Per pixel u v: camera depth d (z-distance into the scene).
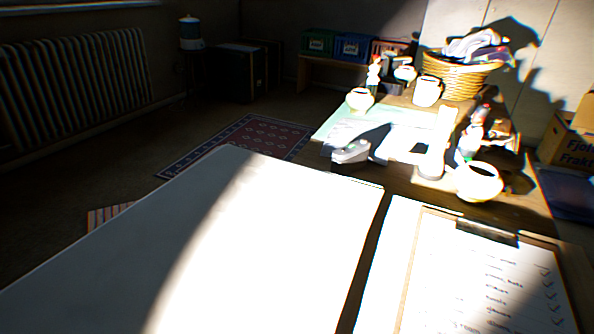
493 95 1.430
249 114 2.900
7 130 1.789
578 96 2.347
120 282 0.408
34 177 1.899
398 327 0.403
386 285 0.462
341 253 0.472
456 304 0.436
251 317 0.377
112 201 1.753
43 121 1.912
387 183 0.764
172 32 2.852
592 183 1.956
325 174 0.656
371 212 0.559
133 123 2.611
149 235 0.481
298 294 0.408
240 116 2.864
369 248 0.523
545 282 0.478
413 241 0.538
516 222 0.666
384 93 1.359
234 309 0.384
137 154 2.195
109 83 2.250
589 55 2.218
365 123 1.062
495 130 0.937
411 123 1.092
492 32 1.357
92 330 0.353
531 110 2.503
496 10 2.288
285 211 0.547
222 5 3.393
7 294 0.384
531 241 0.555
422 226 0.570
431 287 0.458
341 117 1.101
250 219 0.525
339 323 0.407
